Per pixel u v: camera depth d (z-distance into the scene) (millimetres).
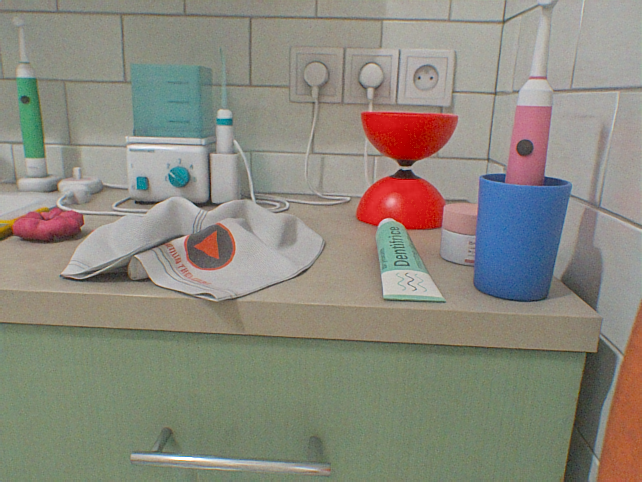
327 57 811
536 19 650
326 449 453
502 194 411
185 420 453
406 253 486
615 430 254
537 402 431
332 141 852
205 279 452
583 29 516
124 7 815
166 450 462
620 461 247
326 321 416
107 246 498
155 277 441
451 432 442
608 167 456
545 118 408
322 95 826
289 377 437
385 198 665
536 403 431
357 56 808
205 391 444
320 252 545
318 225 665
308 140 854
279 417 447
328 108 839
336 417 444
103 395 451
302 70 818
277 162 866
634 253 410
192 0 807
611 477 256
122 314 424
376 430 446
